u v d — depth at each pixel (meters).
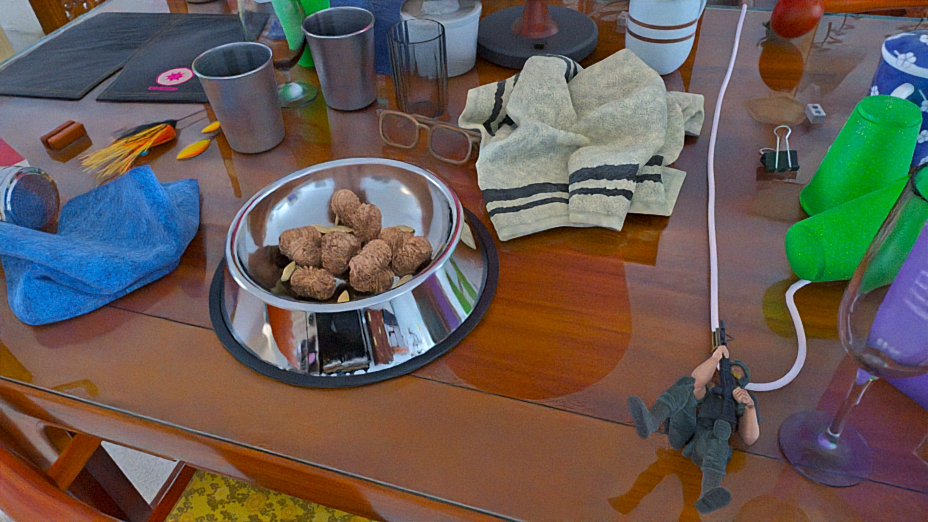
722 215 0.635
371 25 0.751
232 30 0.999
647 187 0.620
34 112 0.862
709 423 0.438
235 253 0.538
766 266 0.581
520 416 0.481
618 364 0.511
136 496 0.997
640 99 0.668
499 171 0.665
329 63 0.759
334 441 0.474
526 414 0.482
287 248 0.581
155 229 0.610
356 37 0.743
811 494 0.426
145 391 0.516
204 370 0.528
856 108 0.564
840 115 0.753
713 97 0.797
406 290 0.496
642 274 0.582
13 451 0.607
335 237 0.544
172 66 0.919
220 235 0.654
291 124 0.804
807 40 0.892
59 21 2.007
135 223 0.625
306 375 0.508
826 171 0.596
